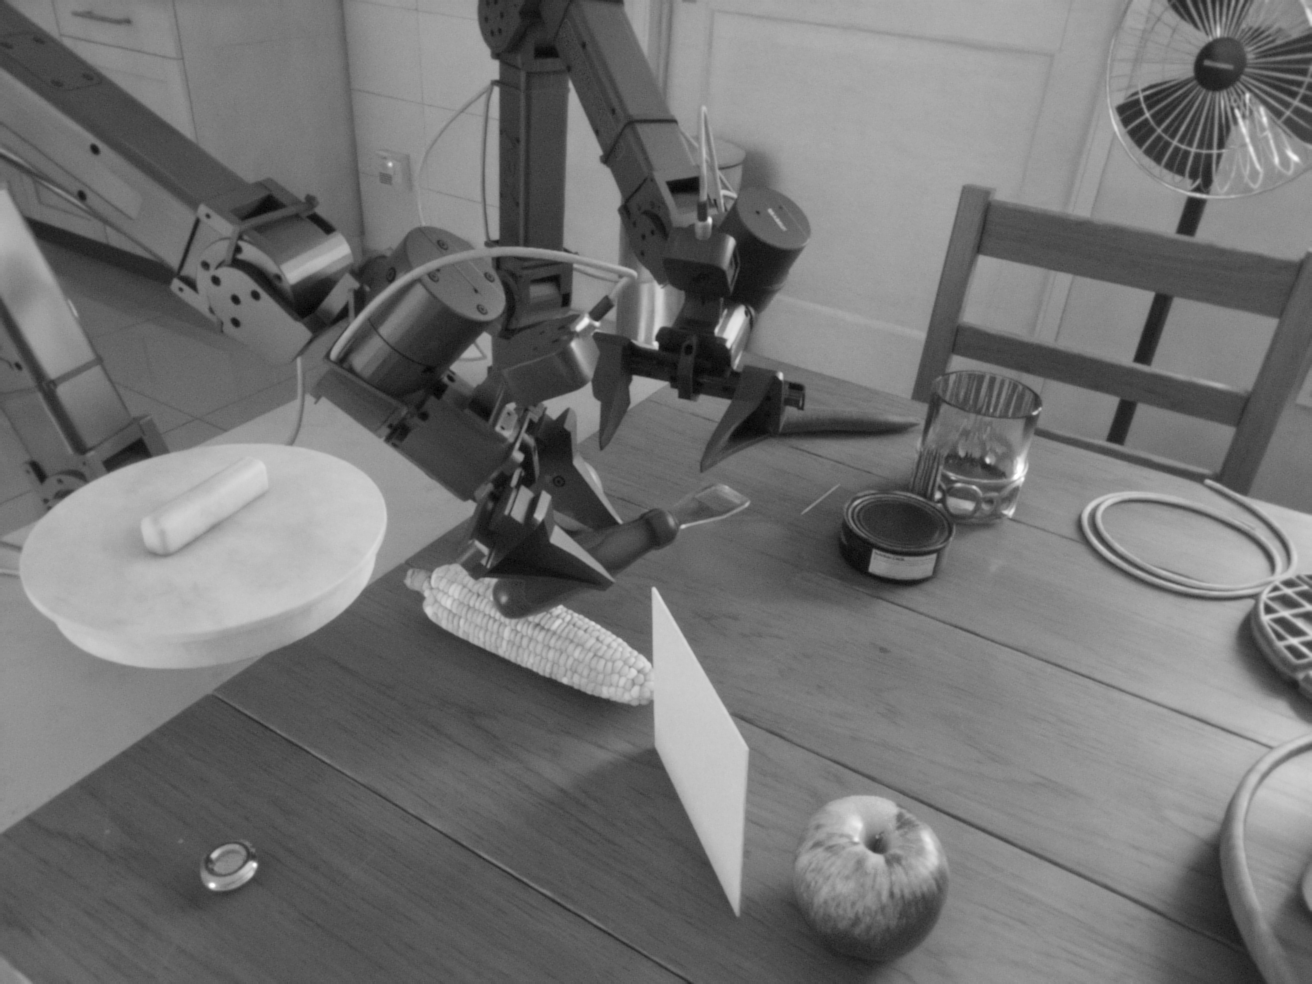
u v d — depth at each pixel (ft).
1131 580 2.573
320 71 9.776
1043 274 7.651
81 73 1.773
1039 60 7.092
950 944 1.658
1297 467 7.041
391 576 2.412
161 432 7.793
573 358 1.743
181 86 8.616
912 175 7.868
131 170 1.709
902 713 2.113
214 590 1.175
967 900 1.732
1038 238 3.831
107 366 8.700
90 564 1.202
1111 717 2.139
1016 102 7.259
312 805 1.824
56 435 2.080
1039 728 2.098
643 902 1.692
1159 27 6.382
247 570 1.207
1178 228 5.747
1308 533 2.816
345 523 1.309
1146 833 1.878
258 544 1.252
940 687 2.188
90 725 2.104
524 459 1.934
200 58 8.676
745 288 2.477
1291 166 5.197
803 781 1.939
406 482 2.983
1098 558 2.650
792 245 2.384
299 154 9.872
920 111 7.634
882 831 1.602
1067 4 6.825
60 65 1.755
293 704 2.035
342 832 1.778
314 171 10.092
